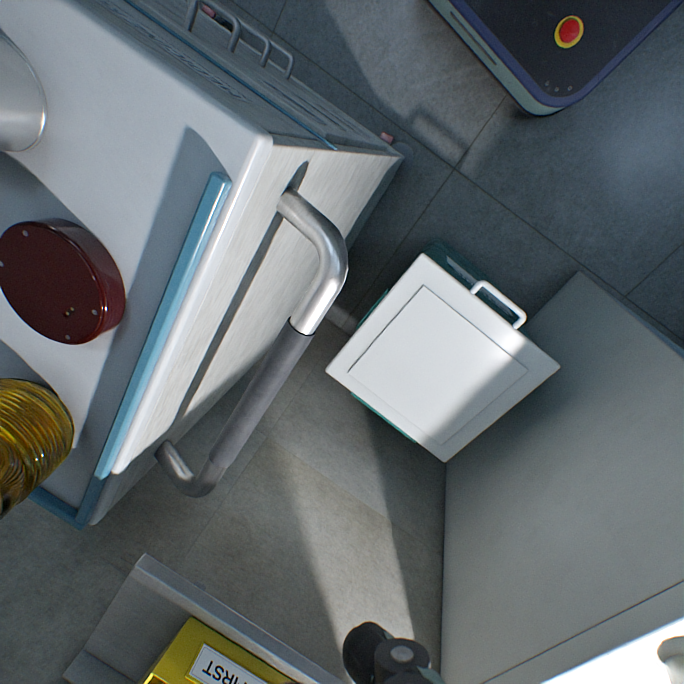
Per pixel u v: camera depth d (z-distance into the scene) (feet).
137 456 1.453
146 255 0.980
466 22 2.598
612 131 3.269
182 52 1.121
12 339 1.190
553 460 2.415
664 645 1.404
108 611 1.290
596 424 2.284
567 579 1.834
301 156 1.094
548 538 2.079
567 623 1.704
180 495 2.103
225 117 0.816
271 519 2.293
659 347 2.224
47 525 1.694
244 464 2.465
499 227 3.732
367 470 3.038
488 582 2.262
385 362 2.610
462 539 2.728
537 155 3.445
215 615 1.177
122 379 1.157
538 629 1.806
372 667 0.580
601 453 2.119
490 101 3.367
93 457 1.321
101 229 0.979
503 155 3.500
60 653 1.440
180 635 1.136
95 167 0.919
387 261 4.081
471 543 2.615
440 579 2.654
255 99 1.206
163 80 0.813
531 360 2.412
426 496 3.196
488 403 2.566
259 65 1.985
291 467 2.652
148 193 0.916
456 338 2.443
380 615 2.230
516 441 2.887
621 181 3.388
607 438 2.147
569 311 3.393
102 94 0.851
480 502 2.811
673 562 1.489
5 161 0.963
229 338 1.620
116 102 0.851
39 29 0.826
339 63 3.495
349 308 4.371
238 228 1.003
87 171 0.927
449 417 2.667
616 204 3.461
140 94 0.834
